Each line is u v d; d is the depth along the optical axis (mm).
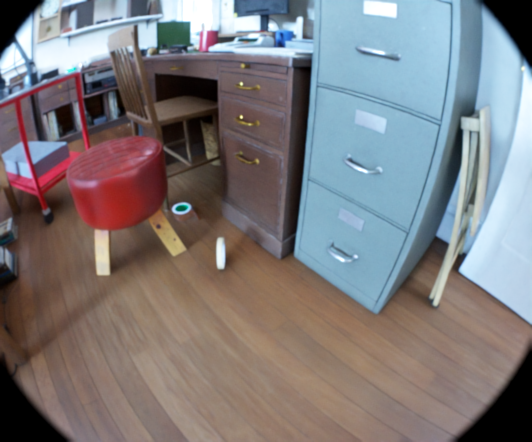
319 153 817
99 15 2053
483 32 628
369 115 634
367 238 790
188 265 1051
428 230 846
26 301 773
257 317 867
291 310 892
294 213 1020
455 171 848
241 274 1025
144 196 837
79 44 2097
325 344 778
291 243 1091
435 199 679
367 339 781
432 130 520
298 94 759
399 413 540
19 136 1771
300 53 668
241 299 928
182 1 2134
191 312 870
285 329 829
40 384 505
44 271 931
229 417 573
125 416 521
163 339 771
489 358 605
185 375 674
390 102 583
